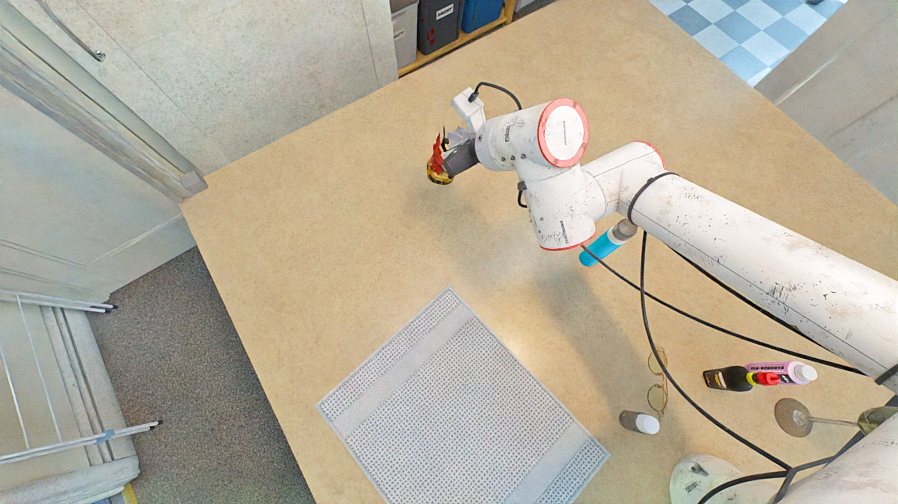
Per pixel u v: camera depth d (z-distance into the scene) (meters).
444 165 0.588
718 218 0.382
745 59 2.035
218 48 0.927
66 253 1.273
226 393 1.421
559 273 0.819
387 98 0.986
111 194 1.195
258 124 1.182
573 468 0.684
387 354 0.753
